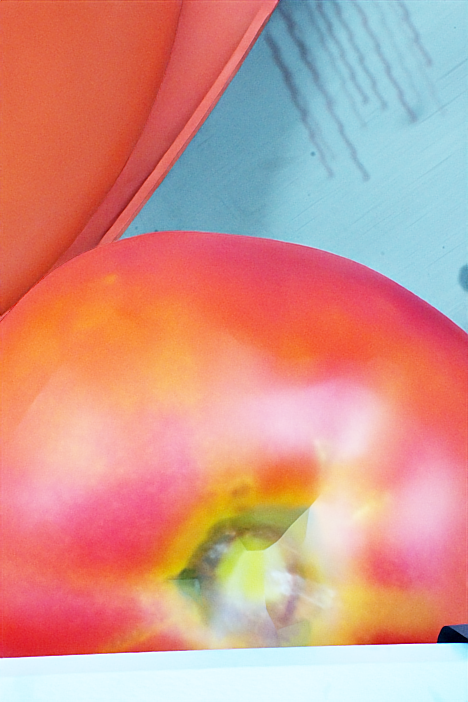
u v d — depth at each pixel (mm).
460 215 406
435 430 131
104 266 138
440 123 403
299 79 409
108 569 126
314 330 133
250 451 126
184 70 375
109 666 104
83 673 102
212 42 375
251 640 130
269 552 132
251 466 127
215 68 375
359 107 407
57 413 127
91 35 318
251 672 102
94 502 125
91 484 125
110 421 125
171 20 365
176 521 126
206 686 100
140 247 140
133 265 136
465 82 399
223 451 126
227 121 416
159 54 361
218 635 129
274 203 418
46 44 305
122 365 127
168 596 128
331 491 129
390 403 131
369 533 127
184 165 421
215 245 141
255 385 127
